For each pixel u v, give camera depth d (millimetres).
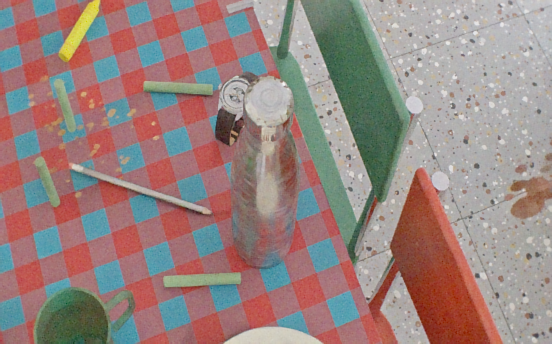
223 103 924
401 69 1932
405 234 980
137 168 947
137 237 910
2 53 1009
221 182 943
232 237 914
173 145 961
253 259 873
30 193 928
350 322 877
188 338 863
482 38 1982
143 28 1031
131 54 1014
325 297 888
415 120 946
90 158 950
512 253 1740
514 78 1936
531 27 2005
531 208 1787
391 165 1000
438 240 880
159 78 1000
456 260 850
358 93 1050
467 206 1785
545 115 1894
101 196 930
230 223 921
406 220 963
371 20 1991
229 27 1036
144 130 968
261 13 1987
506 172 1825
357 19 981
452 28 1991
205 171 948
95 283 885
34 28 1027
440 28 1989
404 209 959
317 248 912
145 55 1014
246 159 736
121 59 1010
